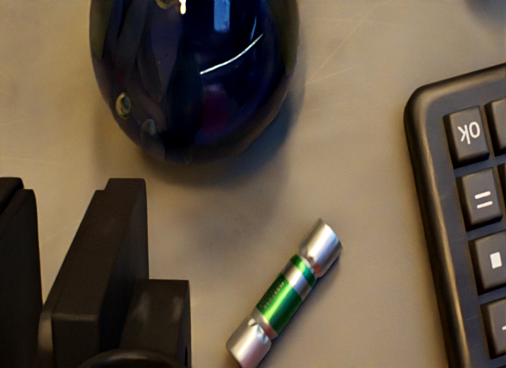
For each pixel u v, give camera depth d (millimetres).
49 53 330
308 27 331
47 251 321
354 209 323
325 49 330
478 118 307
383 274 320
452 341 302
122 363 81
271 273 320
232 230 322
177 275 320
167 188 324
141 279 110
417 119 313
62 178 324
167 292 106
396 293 319
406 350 317
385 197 324
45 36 330
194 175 324
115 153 325
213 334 317
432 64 330
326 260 309
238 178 324
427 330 318
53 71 329
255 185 324
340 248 311
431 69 330
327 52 330
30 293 116
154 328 98
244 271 320
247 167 325
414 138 314
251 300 319
